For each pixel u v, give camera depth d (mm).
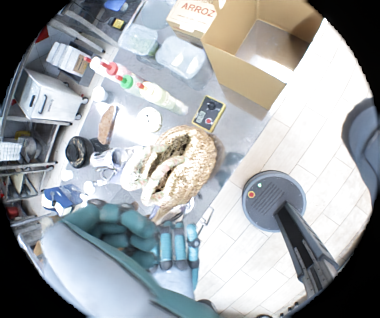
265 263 1365
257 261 1387
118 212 113
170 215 516
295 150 1271
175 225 279
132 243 130
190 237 245
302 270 545
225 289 1485
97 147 762
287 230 848
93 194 783
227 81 507
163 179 580
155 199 346
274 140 1318
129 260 58
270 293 1352
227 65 388
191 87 609
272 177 1134
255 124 546
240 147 564
